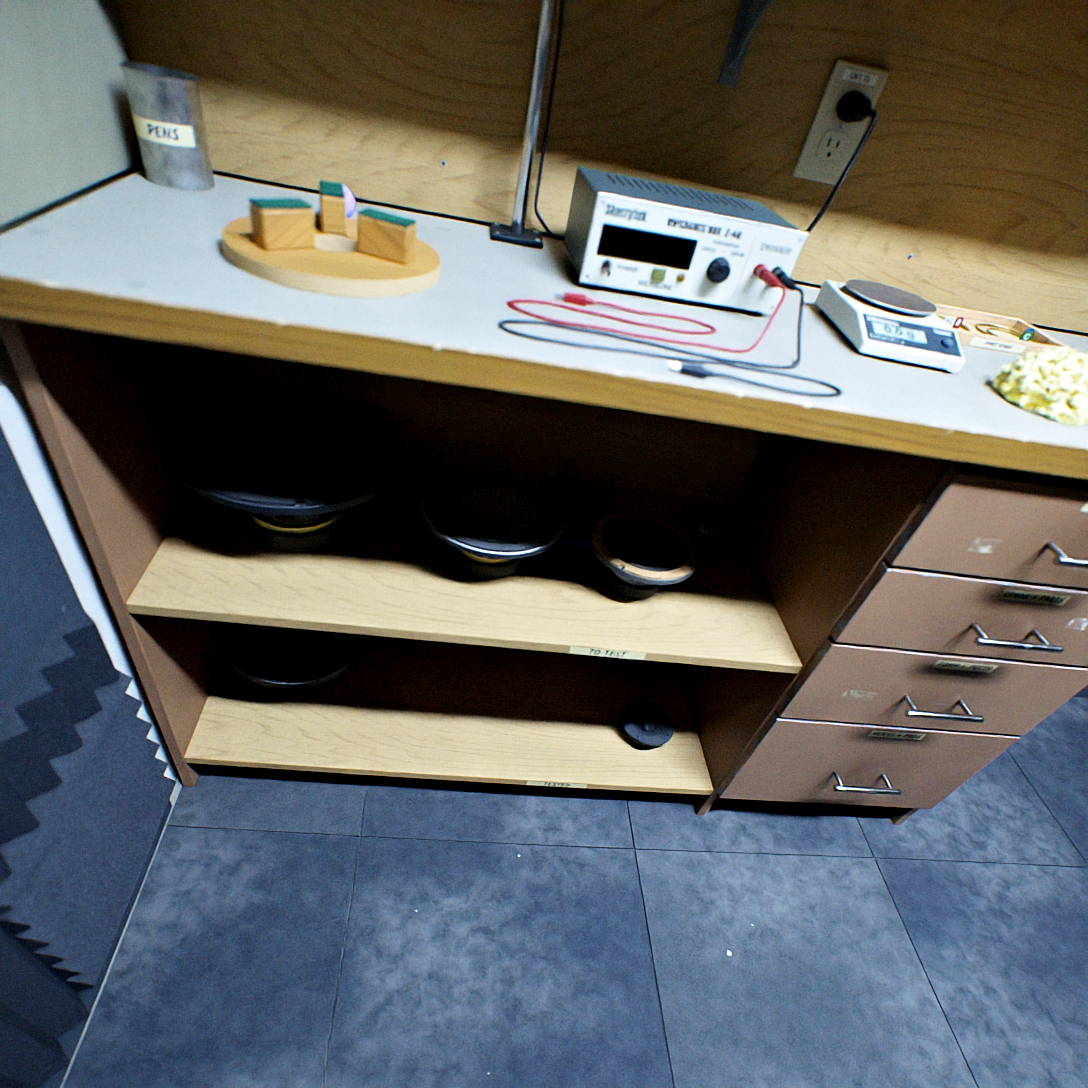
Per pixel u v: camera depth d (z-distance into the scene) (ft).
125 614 2.669
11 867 2.026
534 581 3.174
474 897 3.478
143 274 1.821
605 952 3.384
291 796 3.713
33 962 2.179
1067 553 2.531
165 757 3.509
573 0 2.388
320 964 3.112
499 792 3.970
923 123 2.689
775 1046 3.192
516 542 2.858
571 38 2.460
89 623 2.315
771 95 2.602
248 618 2.711
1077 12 2.476
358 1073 2.826
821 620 2.952
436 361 1.851
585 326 2.119
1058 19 2.487
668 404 1.971
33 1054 2.225
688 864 3.834
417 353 1.833
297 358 1.830
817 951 3.579
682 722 4.219
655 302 2.473
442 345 1.822
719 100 2.606
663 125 2.657
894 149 2.747
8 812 1.967
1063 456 2.151
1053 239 3.022
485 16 2.409
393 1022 2.989
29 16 1.922
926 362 2.429
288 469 3.084
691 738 4.135
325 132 2.635
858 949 3.627
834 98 2.592
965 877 4.092
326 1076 2.798
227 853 3.416
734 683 3.744
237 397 3.054
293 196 2.679
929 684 3.109
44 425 2.061
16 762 2.019
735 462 3.762
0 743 1.939
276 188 2.722
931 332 2.463
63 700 2.280
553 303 2.220
